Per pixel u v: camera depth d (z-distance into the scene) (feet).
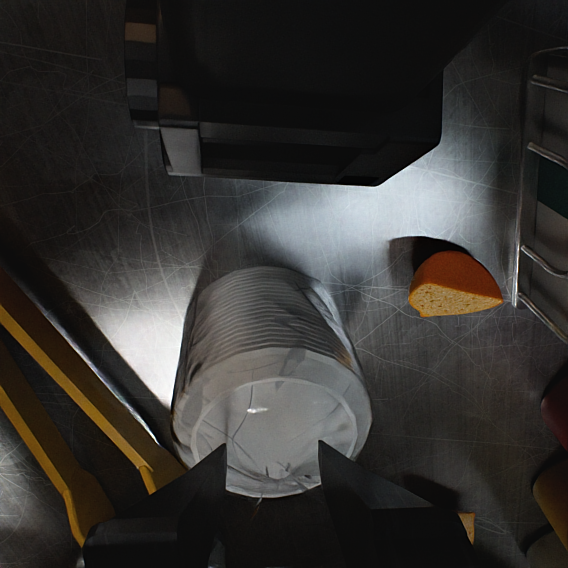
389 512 0.513
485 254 0.989
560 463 1.297
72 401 1.069
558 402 1.138
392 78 0.295
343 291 0.999
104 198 0.861
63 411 1.080
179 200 0.876
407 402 1.164
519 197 0.926
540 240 0.946
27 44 0.737
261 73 0.294
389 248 0.962
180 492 0.573
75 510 1.057
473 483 1.331
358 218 0.925
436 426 1.212
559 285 0.914
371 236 0.946
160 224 0.894
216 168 0.448
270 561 1.414
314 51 0.266
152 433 1.136
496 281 1.023
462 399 1.177
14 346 0.988
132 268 0.930
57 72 0.759
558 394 1.145
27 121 0.789
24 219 0.865
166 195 0.869
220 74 0.296
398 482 1.300
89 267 0.921
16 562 1.311
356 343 1.066
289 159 0.436
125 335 1.001
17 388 0.957
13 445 1.113
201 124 0.340
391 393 1.146
